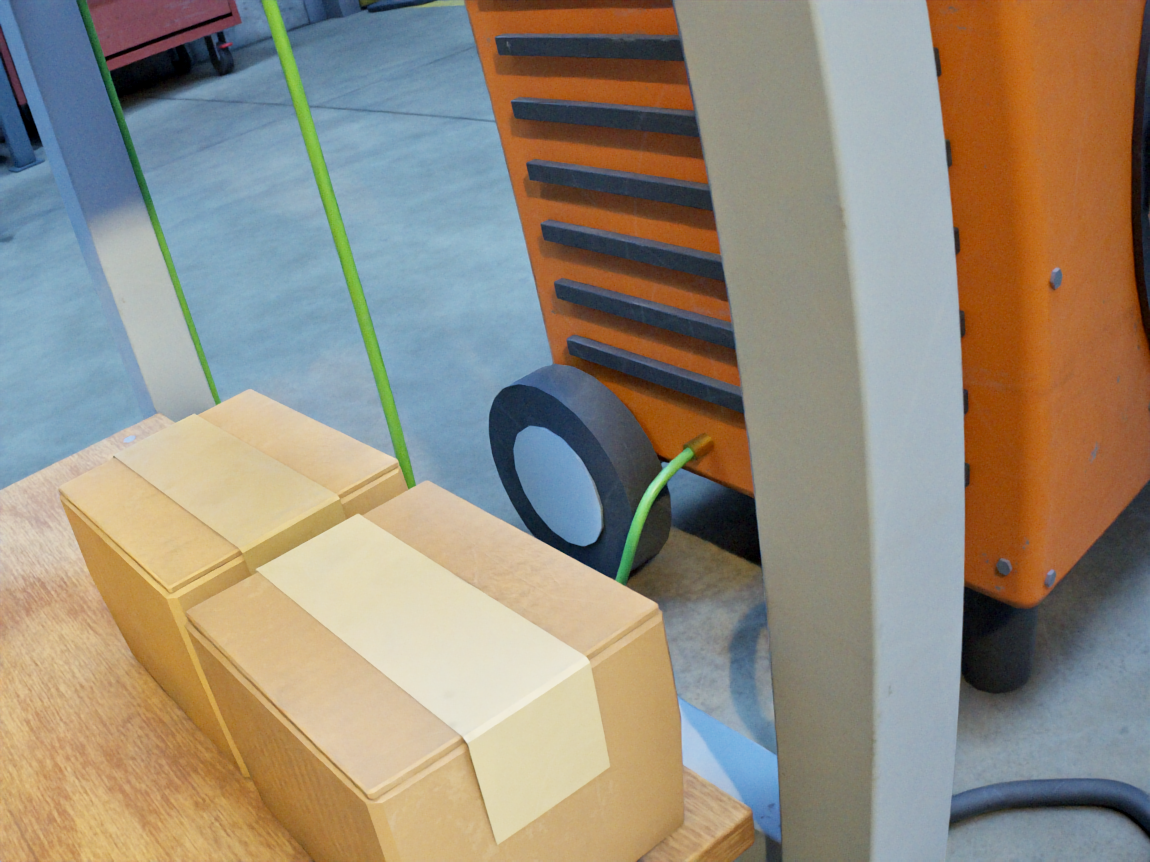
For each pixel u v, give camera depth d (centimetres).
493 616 33.1
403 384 118.0
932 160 23.2
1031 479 48.2
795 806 32.6
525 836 31.0
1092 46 42.4
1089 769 51.6
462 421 107.5
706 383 65.5
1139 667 56.0
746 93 23.0
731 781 38.3
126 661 52.2
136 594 43.7
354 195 184.6
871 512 25.1
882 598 26.2
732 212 25.0
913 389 24.7
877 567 25.8
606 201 67.3
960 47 41.9
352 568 37.3
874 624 26.5
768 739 62.4
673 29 56.1
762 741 62.4
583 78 63.9
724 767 39.0
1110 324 48.1
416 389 116.1
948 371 25.3
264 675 33.6
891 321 23.7
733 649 70.1
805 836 32.7
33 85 69.5
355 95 258.7
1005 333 46.2
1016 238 43.6
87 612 56.9
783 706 31.2
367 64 292.1
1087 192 44.3
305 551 39.0
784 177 23.2
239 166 225.7
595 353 73.8
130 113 328.4
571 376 76.0
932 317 24.4
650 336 69.4
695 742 40.5
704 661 70.0
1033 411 46.7
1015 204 43.0
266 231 180.0
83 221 72.8
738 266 25.7
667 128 58.8
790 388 25.9
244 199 201.5
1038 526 49.1
